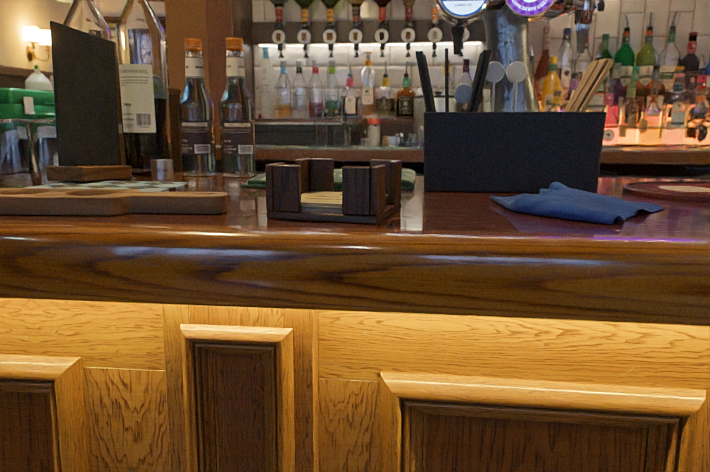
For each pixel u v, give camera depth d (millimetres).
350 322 646
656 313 506
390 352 646
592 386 621
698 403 602
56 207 625
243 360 643
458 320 631
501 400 620
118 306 674
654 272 497
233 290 545
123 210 635
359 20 2766
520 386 624
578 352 623
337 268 528
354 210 584
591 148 813
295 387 634
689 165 2862
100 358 688
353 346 650
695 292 496
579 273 504
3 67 1805
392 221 600
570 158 818
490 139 825
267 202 608
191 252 542
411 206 705
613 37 2755
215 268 541
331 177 698
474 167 836
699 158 2248
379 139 2660
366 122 2818
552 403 615
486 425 661
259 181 879
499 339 630
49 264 559
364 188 578
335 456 676
